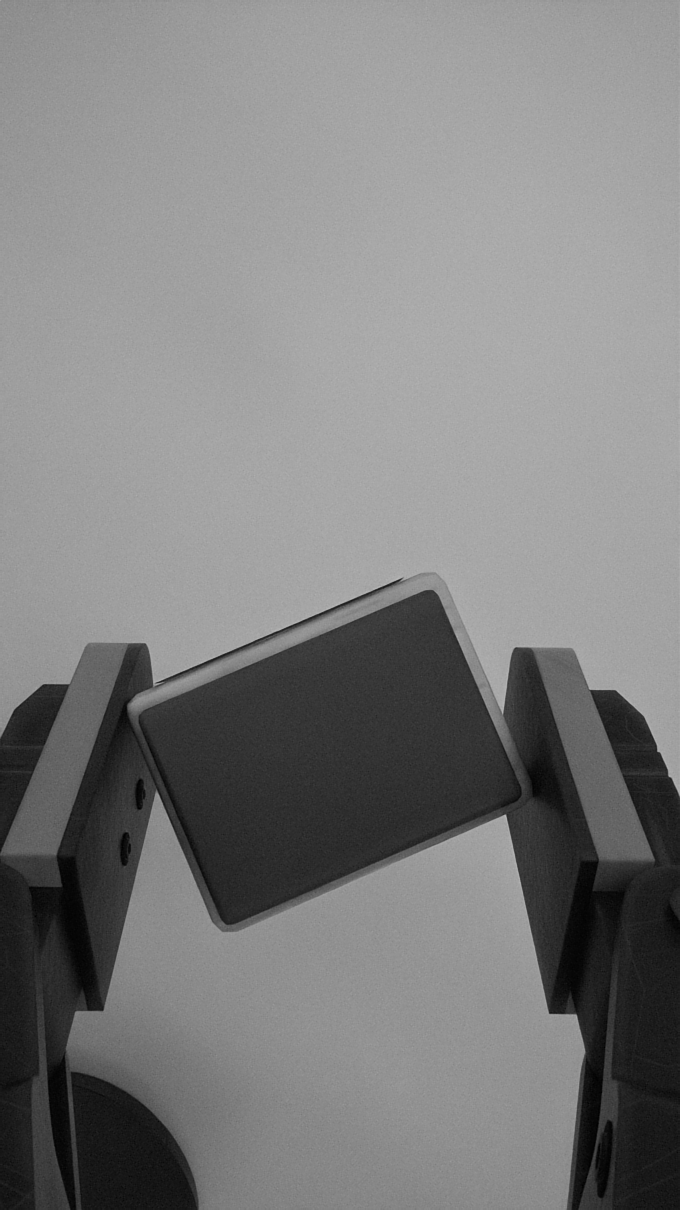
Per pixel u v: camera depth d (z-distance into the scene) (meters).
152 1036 0.261
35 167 0.234
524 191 0.234
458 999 0.259
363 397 0.240
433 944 0.257
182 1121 0.264
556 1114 0.263
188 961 0.258
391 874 0.255
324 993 0.259
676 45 0.230
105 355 0.240
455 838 0.254
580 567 0.245
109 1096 0.254
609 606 0.246
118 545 0.245
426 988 0.259
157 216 0.235
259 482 0.243
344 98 0.232
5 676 0.249
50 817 0.087
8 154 0.234
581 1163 0.079
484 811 0.097
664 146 0.233
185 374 0.240
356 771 0.097
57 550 0.245
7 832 0.091
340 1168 0.265
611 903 0.085
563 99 0.232
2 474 0.243
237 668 0.101
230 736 0.097
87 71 0.232
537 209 0.235
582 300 0.237
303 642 0.098
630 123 0.232
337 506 0.244
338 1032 0.260
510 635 0.247
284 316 0.238
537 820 0.102
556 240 0.236
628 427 0.241
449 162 0.234
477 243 0.236
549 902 0.096
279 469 0.243
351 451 0.242
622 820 0.088
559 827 0.092
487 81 0.231
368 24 0.230
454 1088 0.262
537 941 0.101
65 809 0.088
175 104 0.232
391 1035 0.260
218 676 0.101
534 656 0.111
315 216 0.235
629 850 0.085
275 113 0.232
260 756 0.097
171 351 0.239
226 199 0.235
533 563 0.245
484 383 0.240
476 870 0.255
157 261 0.237
